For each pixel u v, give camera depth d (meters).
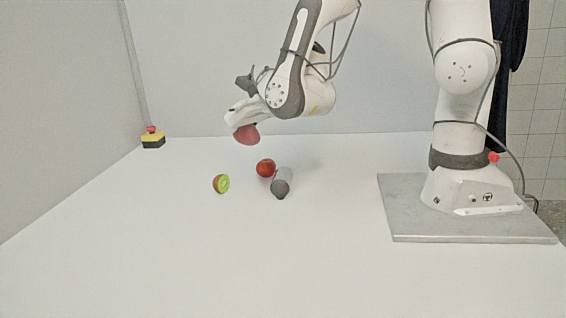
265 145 1.424
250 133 1.002
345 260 0.756
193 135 1.575
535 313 0.604
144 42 1.443
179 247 0.835
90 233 0.914
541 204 2.343
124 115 1.414
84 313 0.666
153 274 0.753
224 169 1.232
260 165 1.116
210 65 1.450
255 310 0.646
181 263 0.781
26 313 0.676
